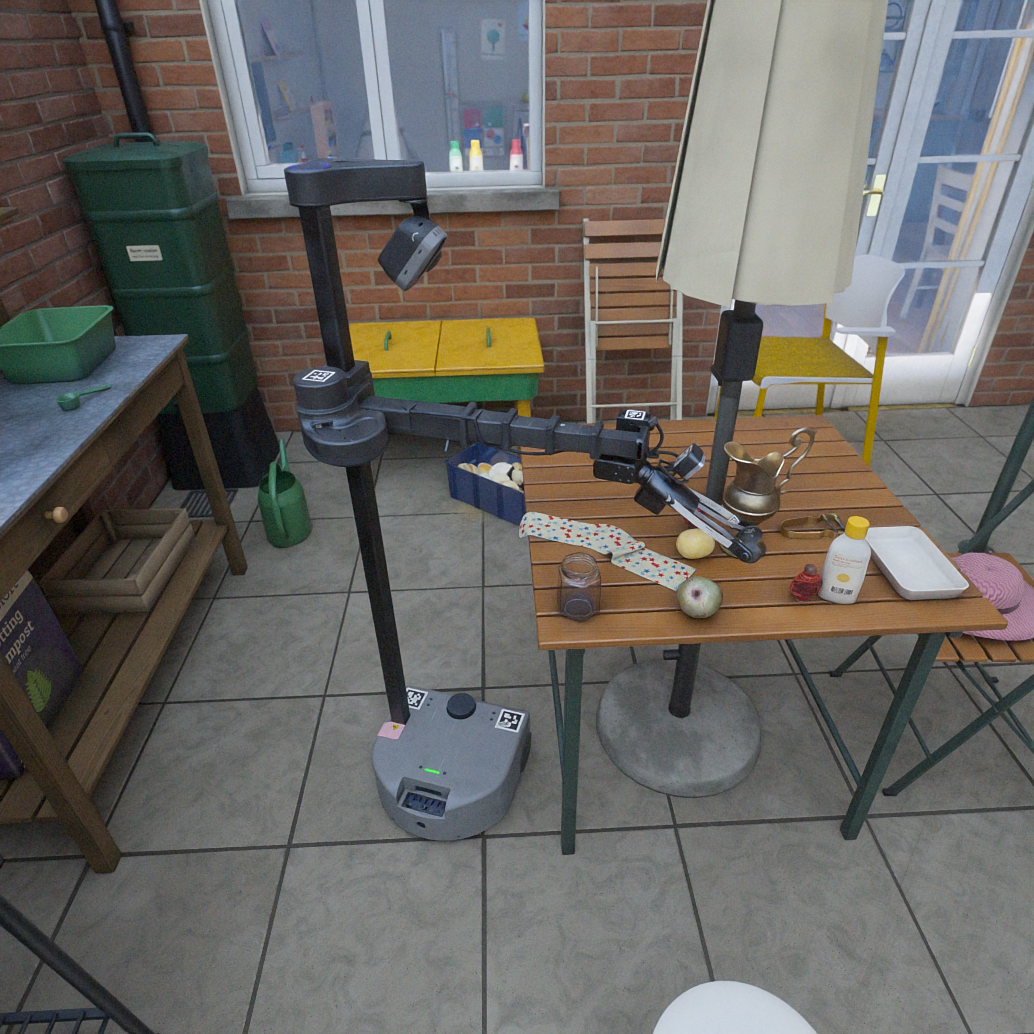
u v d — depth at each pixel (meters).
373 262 2.995
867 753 1.851
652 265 2.946
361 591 2.428
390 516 2.803
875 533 1.386
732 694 1.941
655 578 1.310
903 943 1.466
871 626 1.198
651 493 1.228
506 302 3.115
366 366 1.262
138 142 2.559
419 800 1.641
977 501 2.814
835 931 1.488
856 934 1.482
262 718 1.980
